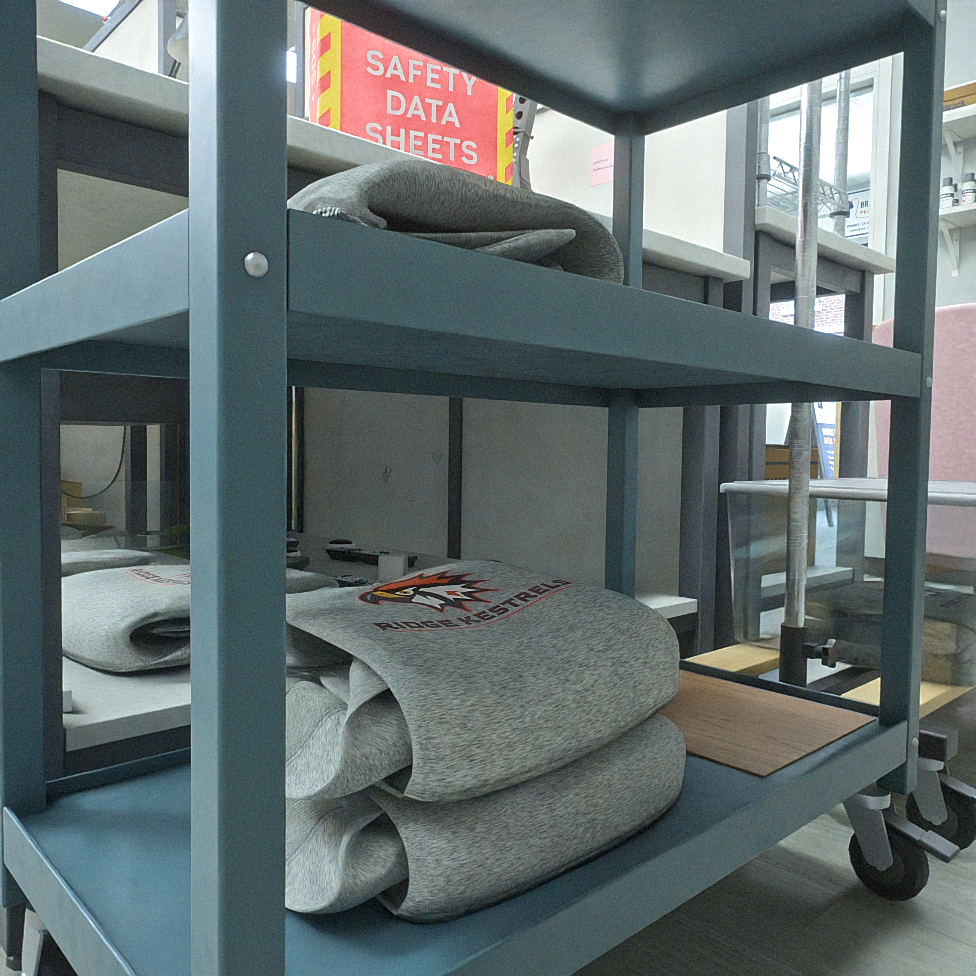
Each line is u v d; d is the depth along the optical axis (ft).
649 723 2.092
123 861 1.778
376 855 1.568
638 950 2.407
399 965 1.436
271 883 1.121
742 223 4.521
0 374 1.906
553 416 5.624
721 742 2.529
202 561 1.088
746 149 4.498
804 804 2.201
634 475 3.548
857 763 2.422
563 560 5.585
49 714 2.272
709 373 2.784
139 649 2.829
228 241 1.040
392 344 2.117
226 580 1.058
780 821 2.113
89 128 2.299
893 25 2.716
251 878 1.101
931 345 2.662
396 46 3.331
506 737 1.677
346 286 1.164
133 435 7.413
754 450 4.758
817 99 3.317
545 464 5.689
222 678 1.062
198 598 1.100
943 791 3.011
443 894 1.570
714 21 2.707
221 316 1.040
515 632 1.970
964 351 6.486
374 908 1.611
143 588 3.115
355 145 2.743
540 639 1.941
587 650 1.927
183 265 1.120
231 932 1.085
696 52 2.920
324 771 1.651
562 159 5.513
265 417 1.085
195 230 1.081
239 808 1.084
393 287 1.219
